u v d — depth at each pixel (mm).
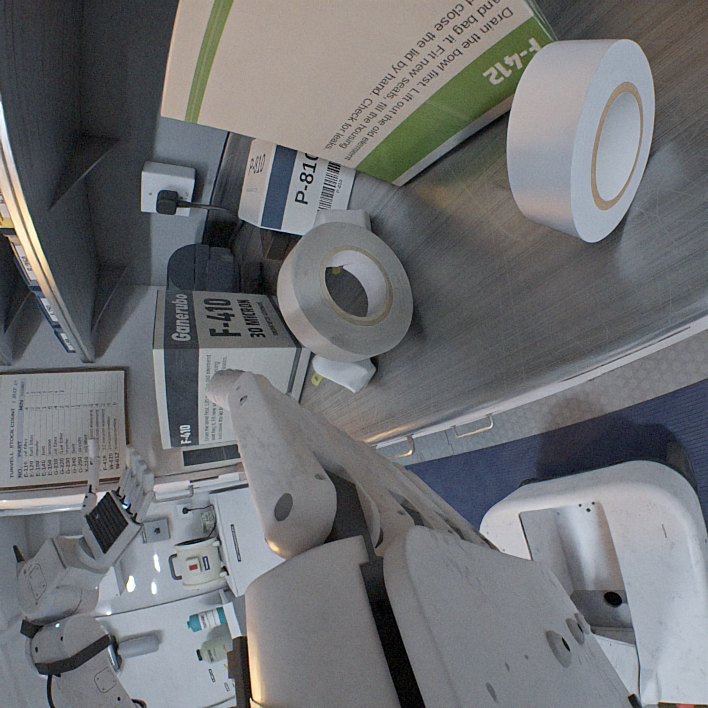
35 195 206
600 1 72
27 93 137
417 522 55
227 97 96
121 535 317
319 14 69
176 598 1339
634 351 281
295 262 133
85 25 177
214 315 266
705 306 70
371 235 165
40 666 180
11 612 662
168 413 234
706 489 562
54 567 248
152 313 632
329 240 147
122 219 455
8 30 80
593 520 634
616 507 474
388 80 99
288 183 195
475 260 139
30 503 464
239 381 76
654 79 68
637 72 51
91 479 363
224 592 1476
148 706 946
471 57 88
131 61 242
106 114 286
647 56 67
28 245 230
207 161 423
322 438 60
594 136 56
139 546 1352
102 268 529
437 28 76
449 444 1297
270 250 323
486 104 112
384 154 145
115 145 322
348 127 124
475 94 106
